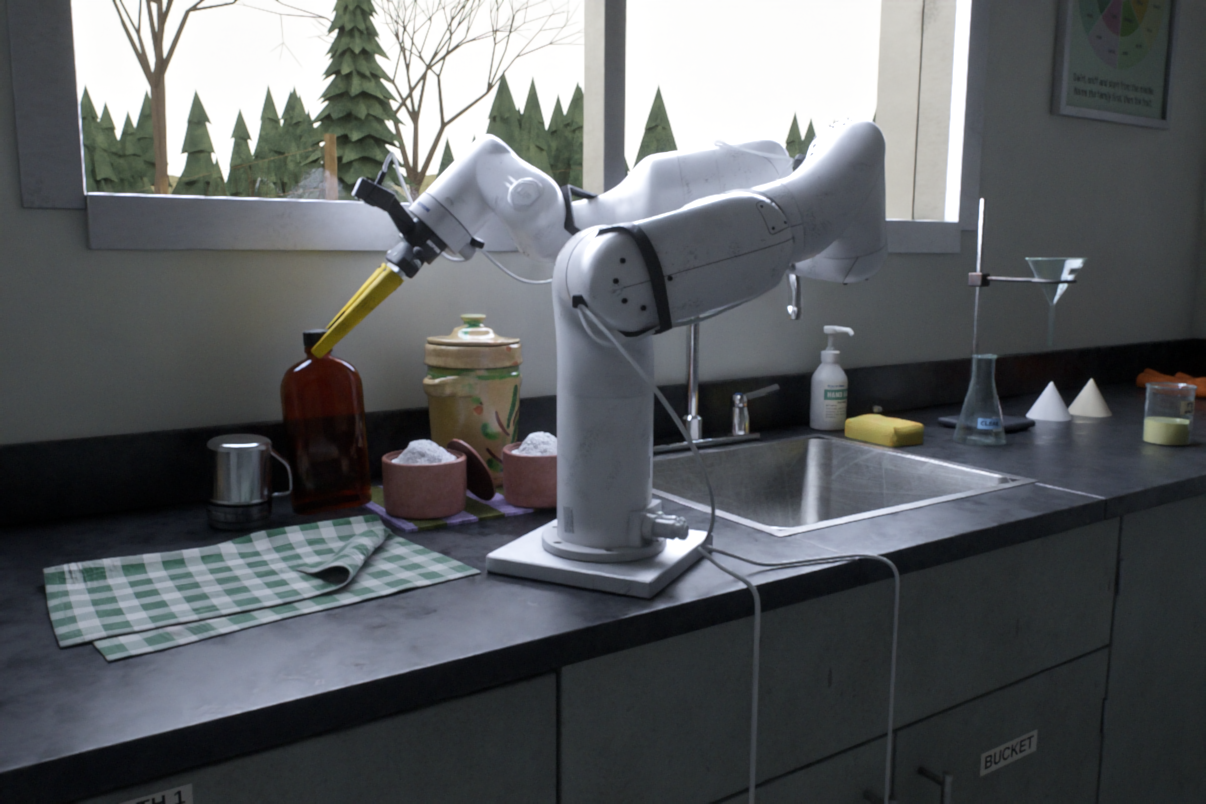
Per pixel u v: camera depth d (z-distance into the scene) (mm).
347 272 1311
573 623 834
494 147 1143
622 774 909
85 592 890
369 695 722
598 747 889
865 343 1899
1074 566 1304
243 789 709
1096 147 2253
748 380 1712
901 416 1882
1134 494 1307
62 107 1095
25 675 726
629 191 1173
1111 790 1437
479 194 1140
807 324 1805
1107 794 1432
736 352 1716
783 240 883
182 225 1170
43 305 1119
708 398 1666
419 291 1372
